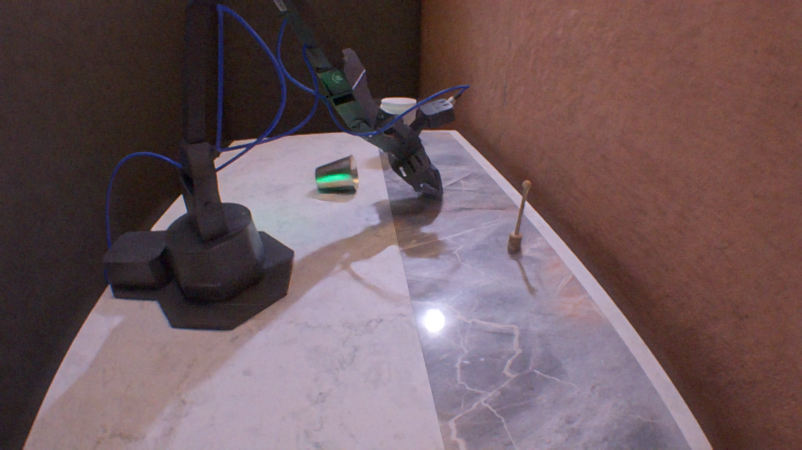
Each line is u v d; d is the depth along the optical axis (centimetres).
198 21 26.2
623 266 43.3
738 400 19.2
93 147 68.6
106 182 76.6
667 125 32.5
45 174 48.2
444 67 134.2
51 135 49.0
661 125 33.5
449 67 127.0
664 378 26.8
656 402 24.3
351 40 173.2
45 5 33.4
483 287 41.8
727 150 23.5
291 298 39.3
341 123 197.2
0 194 32.1
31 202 43.2
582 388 27.7
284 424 24.8
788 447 10.1
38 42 35.9
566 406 26.1
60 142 53.2
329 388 28.7
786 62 12.9
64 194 56.4
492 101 89.3
